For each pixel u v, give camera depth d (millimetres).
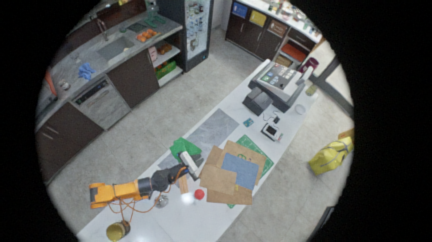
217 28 3092
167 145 1961
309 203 1645
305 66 2168
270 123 1088
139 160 1871
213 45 2856
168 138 2003
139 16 1691
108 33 1562
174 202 856
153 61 1923
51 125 1248
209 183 899
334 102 2332
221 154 977
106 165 1832
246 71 2558
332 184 1730
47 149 1351
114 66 1395
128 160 1868
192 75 2494
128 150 1924
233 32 2606
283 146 1011
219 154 979
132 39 1546
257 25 2180
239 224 1571
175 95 2311
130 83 1743
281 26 1917
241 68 2587
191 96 2306
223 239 1504
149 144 1964
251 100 1048
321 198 1661
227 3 2580
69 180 1727
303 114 1128
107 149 1924
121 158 1877
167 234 781
